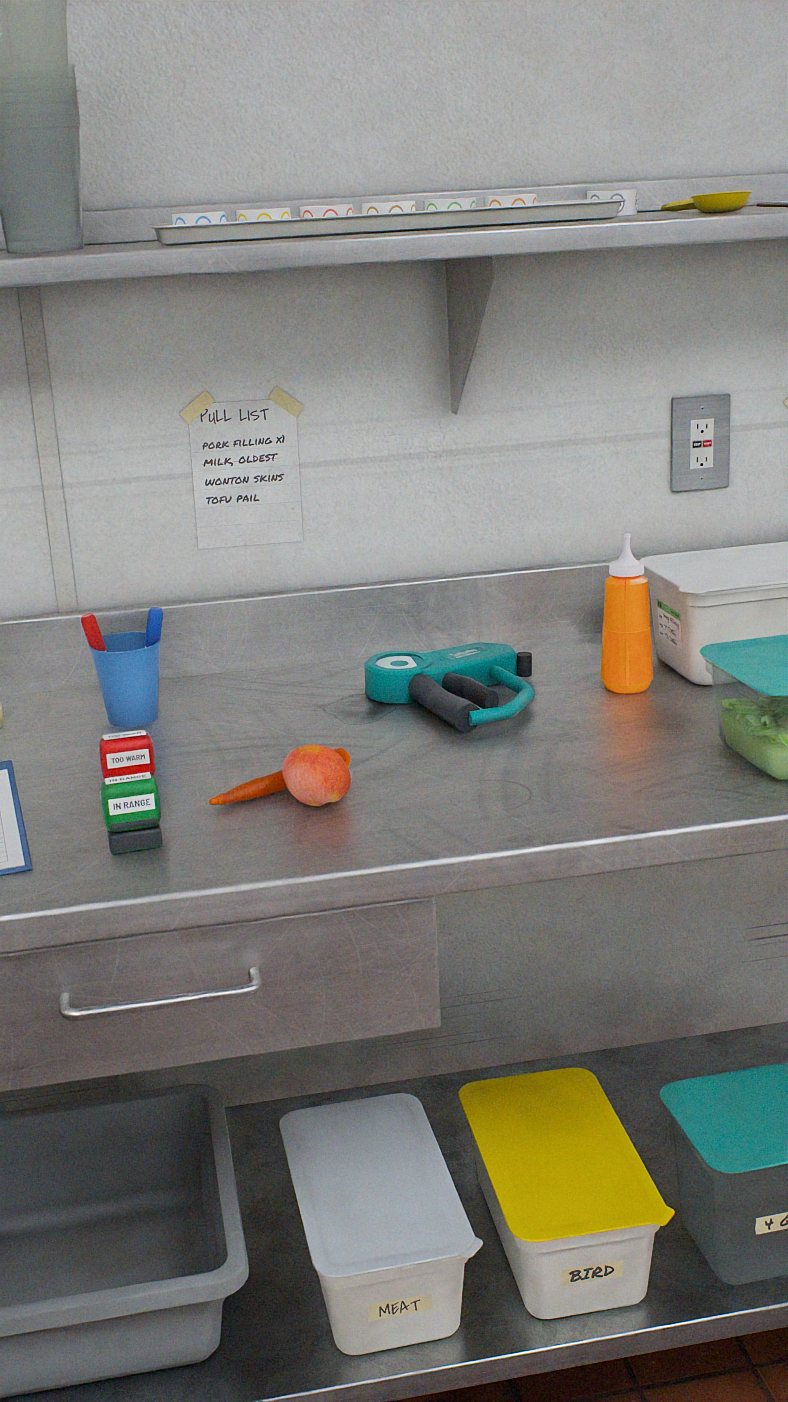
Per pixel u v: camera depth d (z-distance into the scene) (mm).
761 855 2363
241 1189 2054
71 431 1972
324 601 2076
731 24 1974
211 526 2042
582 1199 1792
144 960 1466
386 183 1952
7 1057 1470
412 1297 1730
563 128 1973
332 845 1523
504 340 2043
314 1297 1849
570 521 2138
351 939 1502
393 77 1915
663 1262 1876
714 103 2000
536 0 1919
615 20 1945
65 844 1558
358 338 2005
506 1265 1885
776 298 2096
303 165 1926
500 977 2341
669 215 1856
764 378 2128
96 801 1663
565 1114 1955
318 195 1941
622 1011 2401
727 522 2183
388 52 1905
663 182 2007
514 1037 2378
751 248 2068
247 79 1883
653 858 1522
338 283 1979
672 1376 2041
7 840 1562
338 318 1992
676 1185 2016
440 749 1760
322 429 2033
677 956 2390
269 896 1455
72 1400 1711
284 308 1975
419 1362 1739
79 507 2003
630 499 2145
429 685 1868
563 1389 2029
